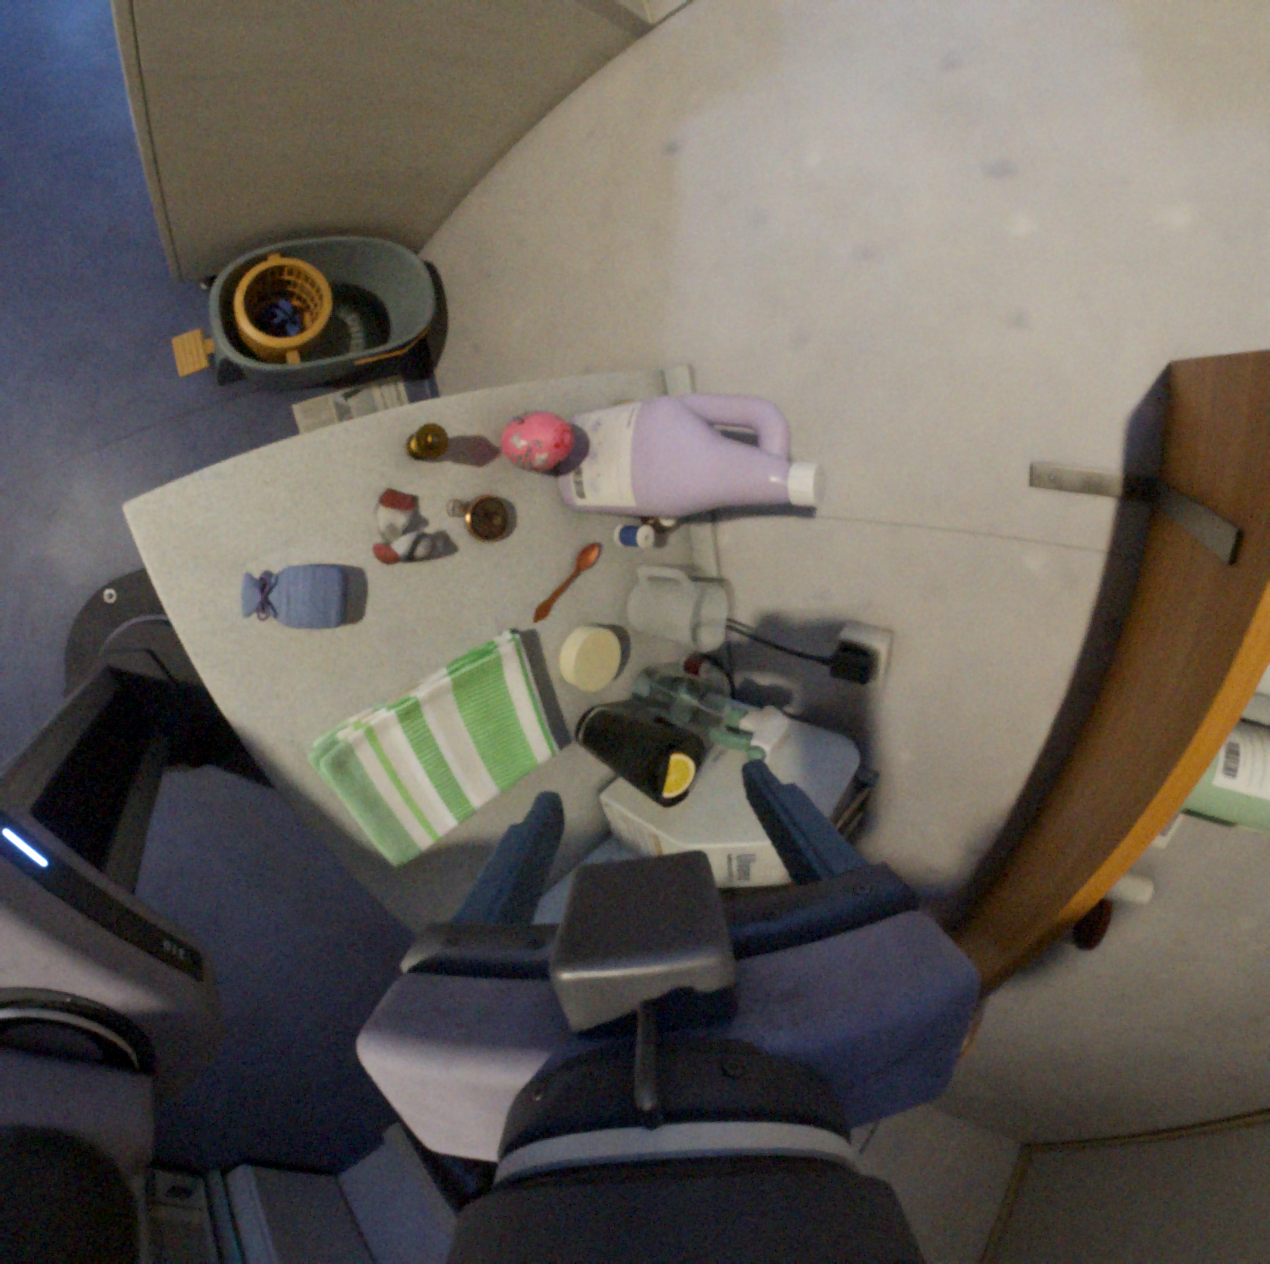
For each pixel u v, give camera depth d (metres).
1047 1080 0.470
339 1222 0.574
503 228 0.593
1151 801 0.159
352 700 0.327
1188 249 0.110
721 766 0.575
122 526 0.534
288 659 0.282
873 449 0.414
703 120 0.317
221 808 0.749
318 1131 0.831
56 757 0.251
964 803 0.491
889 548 0.451
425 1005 0.063
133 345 0.458
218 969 0.689
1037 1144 0.533
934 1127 0.830
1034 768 0.397
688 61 0.273
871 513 0.449
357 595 0.319
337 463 0.286
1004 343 0.269
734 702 0.695
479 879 0.135
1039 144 0.148
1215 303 0.113
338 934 0.995
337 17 0.146
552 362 0.679
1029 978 0.469
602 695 0.559
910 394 0.358
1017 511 0.329
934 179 0.227
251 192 0.340
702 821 0.497
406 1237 0.619
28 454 0.344
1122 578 0.266
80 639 0.465
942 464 0.367
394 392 0.944
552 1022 0.060
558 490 0.453
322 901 0.960
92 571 0.494
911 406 0.363
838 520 0.483
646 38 0.273
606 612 0.539
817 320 0.384
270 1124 0.690
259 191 0.348
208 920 0.691
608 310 0.555
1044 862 0.314
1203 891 0.220
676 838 0.481
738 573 0.625
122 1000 0.090
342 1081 0.952
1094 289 0.186
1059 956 0.413
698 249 0.423
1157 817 0.156
